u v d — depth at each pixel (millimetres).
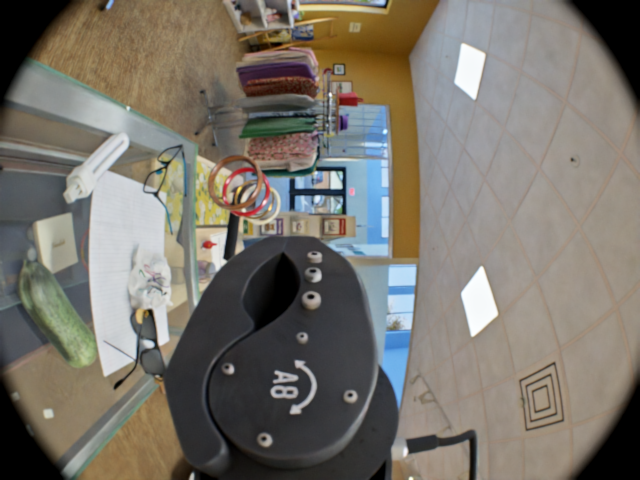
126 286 357
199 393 60
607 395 646
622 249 770
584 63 757
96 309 278
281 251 130
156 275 436
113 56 997
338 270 111
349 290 98
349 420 56
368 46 4014
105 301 300
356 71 4247
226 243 921
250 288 106
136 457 1086
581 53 739
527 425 1331
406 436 4232
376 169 10071
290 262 123
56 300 169
